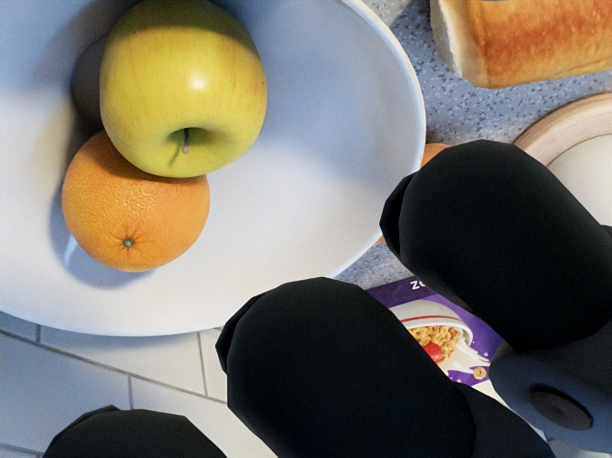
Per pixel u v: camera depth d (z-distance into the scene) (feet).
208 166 1.019
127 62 0.899
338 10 0.932
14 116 1.085
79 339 1.495
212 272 1.353
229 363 0.281
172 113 0.890
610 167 1.401
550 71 1.100
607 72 1.380
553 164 1.488
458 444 0.270
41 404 1.317
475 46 1.053
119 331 1.292
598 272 0.278
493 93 1.374
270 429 0.265
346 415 0.255
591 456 1.708
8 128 1.092
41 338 1.410
